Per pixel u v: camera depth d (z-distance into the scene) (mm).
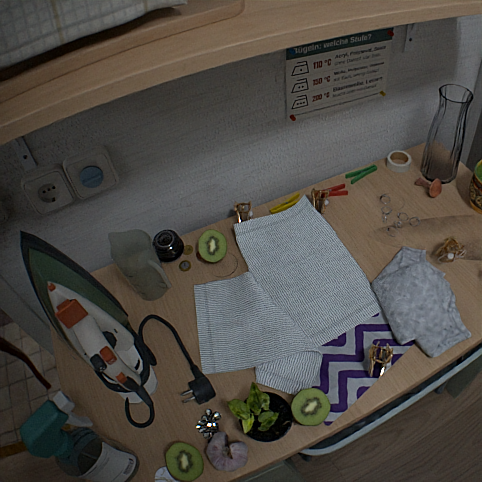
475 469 1161
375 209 819
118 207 618
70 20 281
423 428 1272
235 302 633
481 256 756
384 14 431
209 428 473
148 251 678
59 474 901
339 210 809
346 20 409
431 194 844
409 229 790
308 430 503
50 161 490
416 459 1186
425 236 780
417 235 781
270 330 591
